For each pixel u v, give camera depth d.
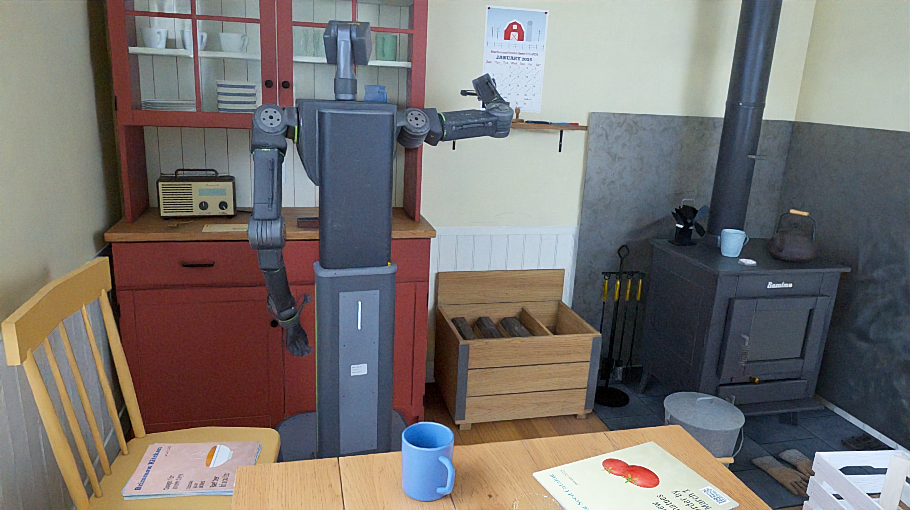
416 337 2.439
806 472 2.365
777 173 3.137
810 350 2.547
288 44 2.158
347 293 1.730
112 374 2.317
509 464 1.099
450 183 2.775
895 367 2.568
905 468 2.064
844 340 2.810
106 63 2.307
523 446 1.156
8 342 1.141
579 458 1.127
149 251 2.115
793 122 3.080
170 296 2.172
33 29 1.657
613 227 2.994
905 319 2.522
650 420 2.732
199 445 1.587
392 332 1.820
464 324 2.811
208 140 2.463
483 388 2.573
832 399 2.879
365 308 1.760
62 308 1.366
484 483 1.043
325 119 1.608
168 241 2.132
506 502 0.998
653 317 2.816
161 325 2.198
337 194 1.664
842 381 2.824
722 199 2.689
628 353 3.210
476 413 2.597
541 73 2.739
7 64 1.502
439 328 2.843
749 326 2.437
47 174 1.739
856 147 2.732
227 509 1.377
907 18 2.520
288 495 0.988
